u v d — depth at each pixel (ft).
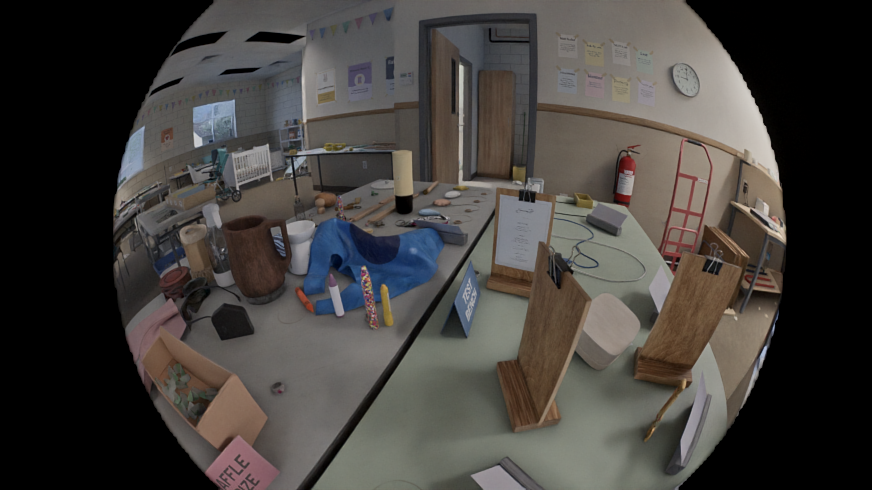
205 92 15.224
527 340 1.155
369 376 1.258
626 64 5.307
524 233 1.800
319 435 0.915
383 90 11.164
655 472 0.608
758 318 3.756
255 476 0.580
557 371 0.837
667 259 6.886
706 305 0.912
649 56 4.909
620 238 2.778
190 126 15.039
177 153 14.476
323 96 12.212
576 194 4.036
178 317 1.390
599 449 0.826
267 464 0.662
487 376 1.274
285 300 1.781
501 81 14.153
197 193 4.377
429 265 2.074
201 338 1.286
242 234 1.485
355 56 10.829
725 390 2.564
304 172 20.469
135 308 3.997
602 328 1.228
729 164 4.961
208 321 1.450
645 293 1.823
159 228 3.426
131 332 0.959
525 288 1.874
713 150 5.106
